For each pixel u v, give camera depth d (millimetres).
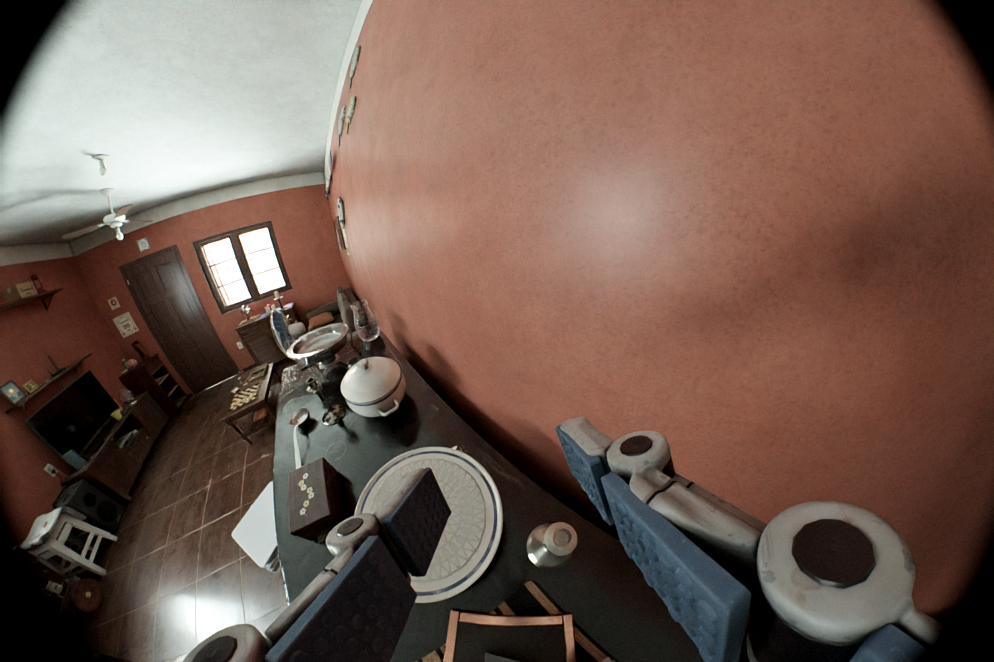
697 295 161
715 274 143
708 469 187
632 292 211
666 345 200
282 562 174
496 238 329
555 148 203
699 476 198
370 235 922
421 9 194
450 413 628
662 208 157
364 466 438
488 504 302
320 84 698
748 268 119
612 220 197
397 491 55
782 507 103
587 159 186
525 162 238
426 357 882
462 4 153
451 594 165
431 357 825
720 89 75
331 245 2677
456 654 112
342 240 1913
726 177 107
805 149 51
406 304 817
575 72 143
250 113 606
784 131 57
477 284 413
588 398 313
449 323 573
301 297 2533
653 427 240
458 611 177
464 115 266
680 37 68
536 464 537
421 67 274
